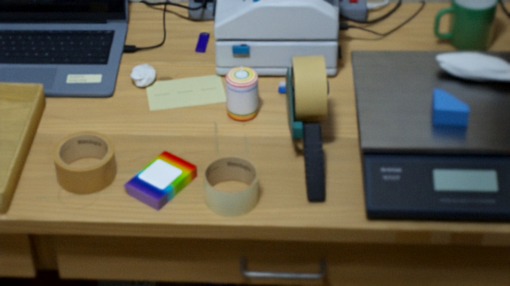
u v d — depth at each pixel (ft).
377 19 6.339
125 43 6.345
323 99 5.187
